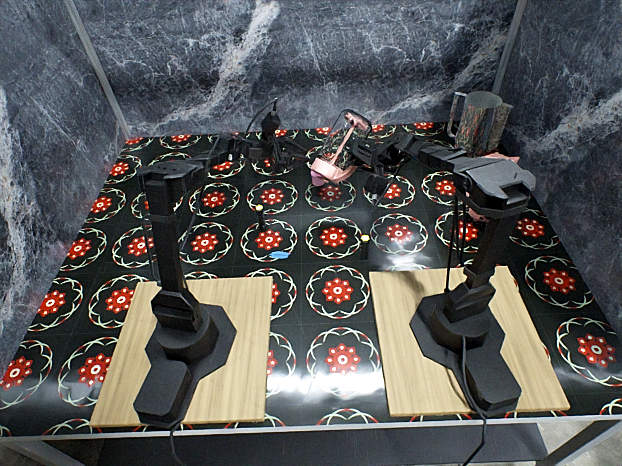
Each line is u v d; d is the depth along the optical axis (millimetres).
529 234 1178
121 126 1574
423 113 1580
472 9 1308
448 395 856
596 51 972
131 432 852
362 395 881
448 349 916
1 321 953
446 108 1566
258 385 891
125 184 1429
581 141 1043
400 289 1047
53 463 1050
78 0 1266
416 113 1579
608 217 958
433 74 1465
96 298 1094
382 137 1554
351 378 908
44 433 858
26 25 1083
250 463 1274
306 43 1376
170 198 753
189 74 1447
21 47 1060
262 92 1503
